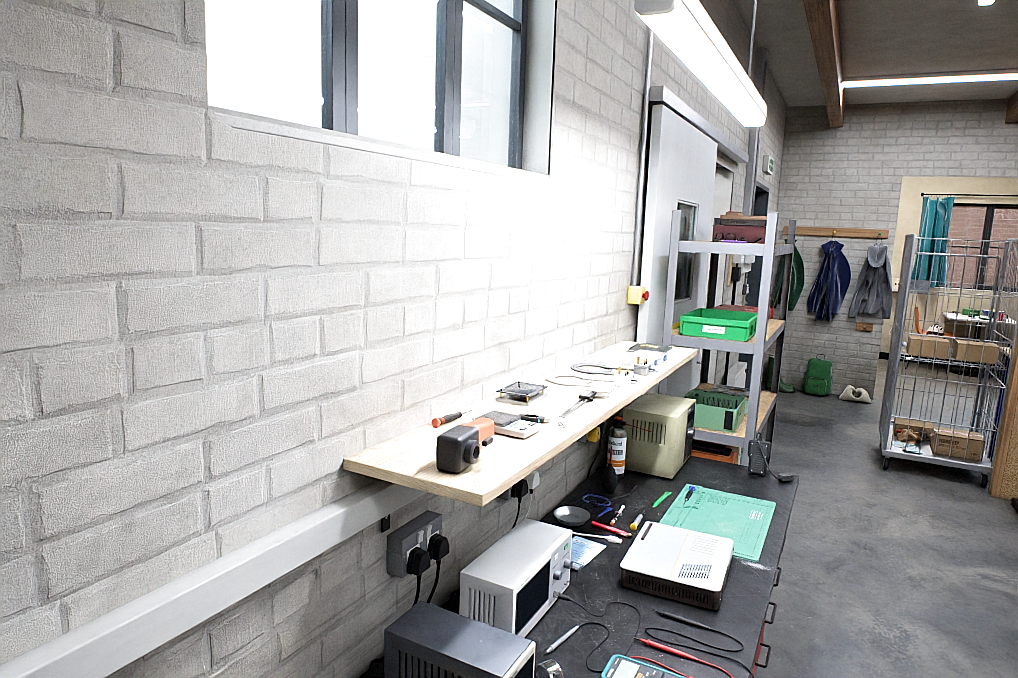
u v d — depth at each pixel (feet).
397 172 3.988
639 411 7.654
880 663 8.081
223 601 3.007
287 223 3.269
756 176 16.851
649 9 3.416
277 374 3.316
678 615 4.891
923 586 9.950
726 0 11.729
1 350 2.194
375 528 4.211
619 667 4.078
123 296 2.556
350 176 3.627
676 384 10.527
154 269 2.660
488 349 5.281
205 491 3.010
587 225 6.884
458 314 4.803
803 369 22.804
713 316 9.443
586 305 7.117
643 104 8.011
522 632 4.485
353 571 4.055
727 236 9.110
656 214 8.366
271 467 3.354
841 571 10.363
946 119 19.761
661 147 8.229
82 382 2.448
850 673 7.881
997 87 17.645
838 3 12.029
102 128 2.407
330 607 3.896
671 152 8.677
